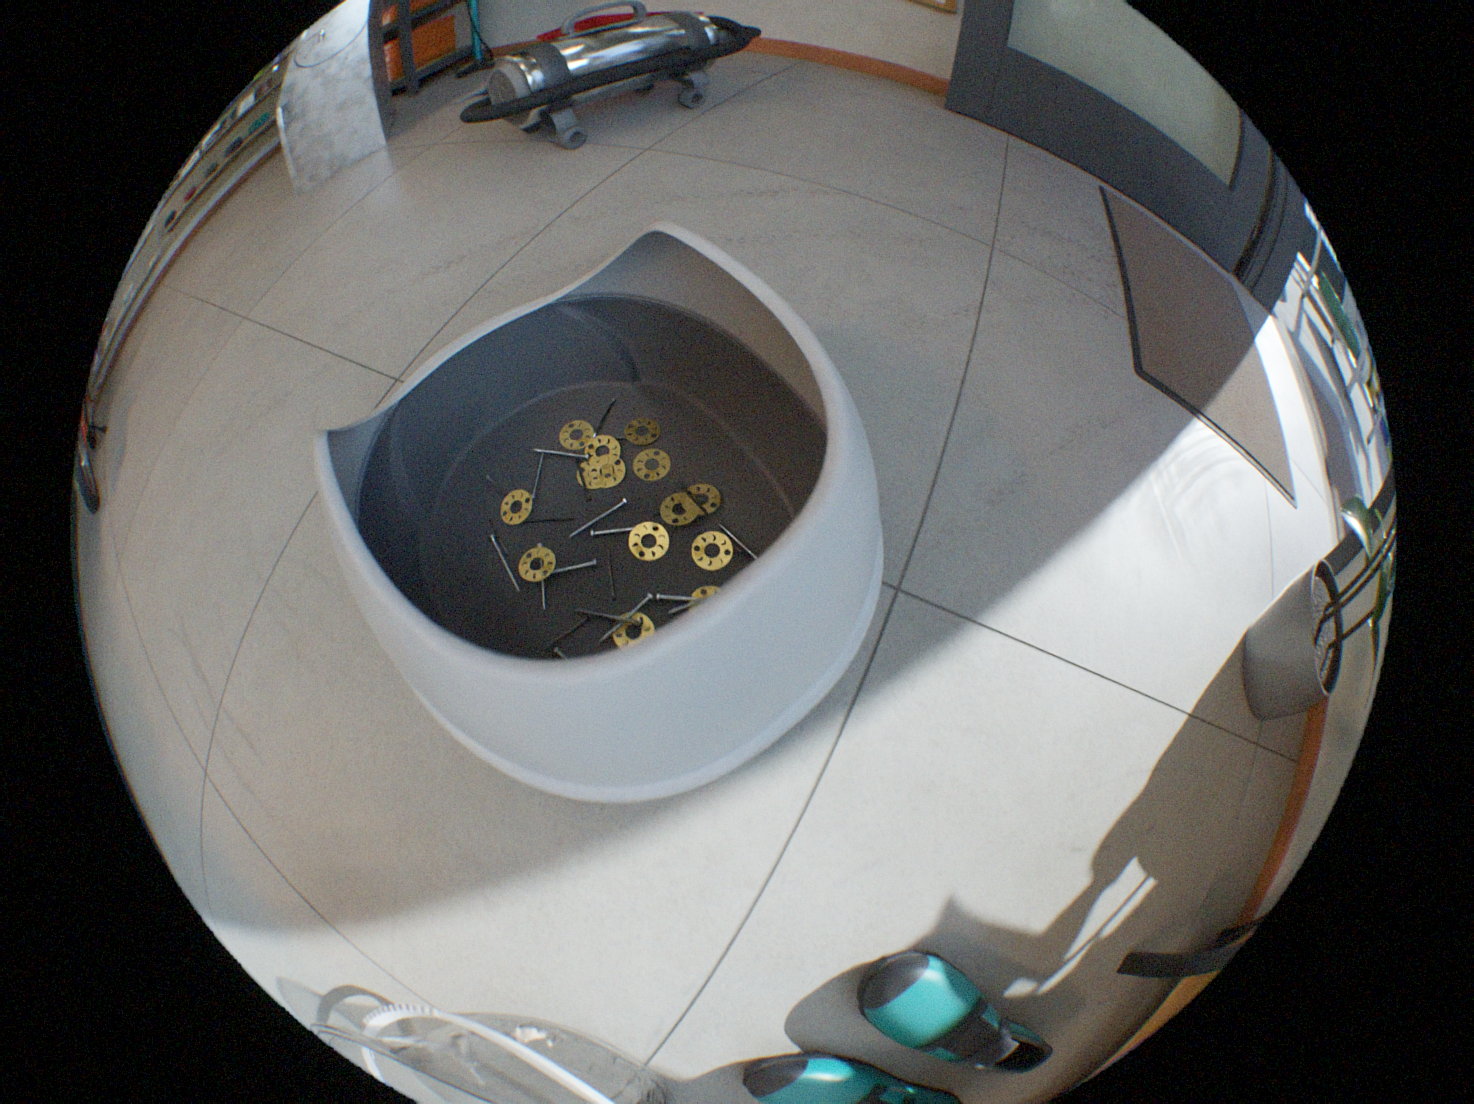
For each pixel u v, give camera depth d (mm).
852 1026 328
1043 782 433
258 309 713
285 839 361
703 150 853
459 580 502
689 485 551
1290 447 651
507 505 533
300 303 701
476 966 340
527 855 401
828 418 298
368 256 741
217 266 862
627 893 392
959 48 856
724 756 350
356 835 384
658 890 395
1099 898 368
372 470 456
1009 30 718
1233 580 523
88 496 385
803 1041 321
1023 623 502
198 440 580
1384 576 143
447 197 809
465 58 1398
